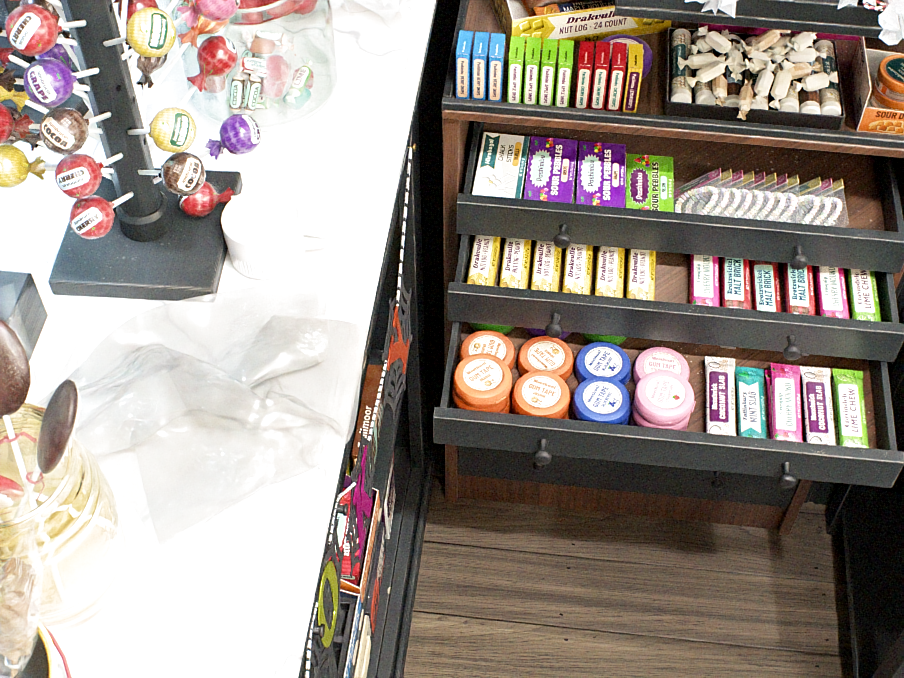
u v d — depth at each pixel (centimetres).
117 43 84.9
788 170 158.5
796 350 144.1
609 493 205.6
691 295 151.7
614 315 147.0
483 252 153.7
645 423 143.4
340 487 132.2
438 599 200.7
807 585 202.1
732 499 200.8
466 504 211.6
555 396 145.2
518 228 150.4
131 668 81.3
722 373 149.7
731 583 202.4
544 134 162.5
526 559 205.2
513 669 193.4
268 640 82.6
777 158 159.9
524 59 147.4
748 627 197.6
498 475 203.4
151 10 78.2
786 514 202.6
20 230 105.4
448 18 179.7
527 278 152.1
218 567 85.9
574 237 150.4
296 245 100.6
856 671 182.6
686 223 146.3
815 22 113.2
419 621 198.3
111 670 81.2
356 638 159.5
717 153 160.4
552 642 196.1
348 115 114.2
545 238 151.2
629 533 208.1
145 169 97.2
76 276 99.8
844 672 192.8
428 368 229.2
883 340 144.7
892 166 152.6
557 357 151.7
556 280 151.2
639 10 114.5
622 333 149.4
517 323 150.3
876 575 192.1
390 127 113.3
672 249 150.0
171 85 116.8
